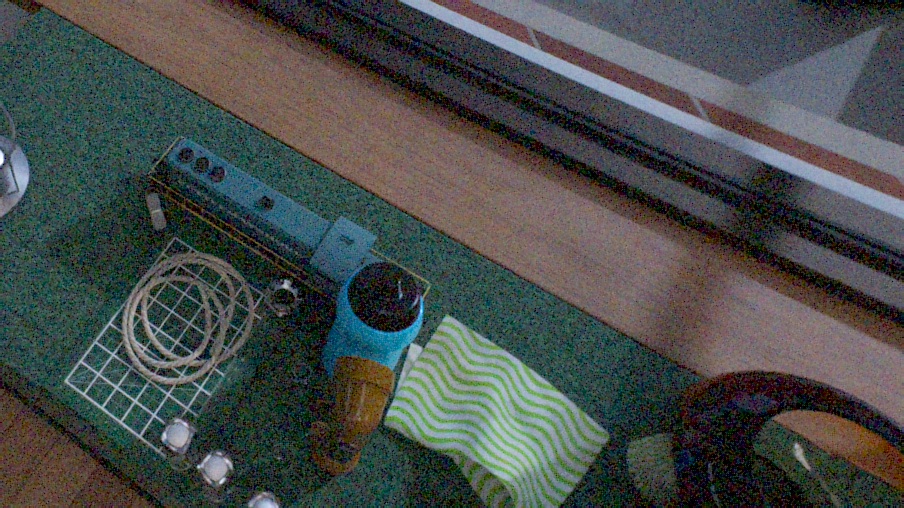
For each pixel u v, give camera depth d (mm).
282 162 1026
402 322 699
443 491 836
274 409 875
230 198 904
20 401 1441
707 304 931
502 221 982
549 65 1126
